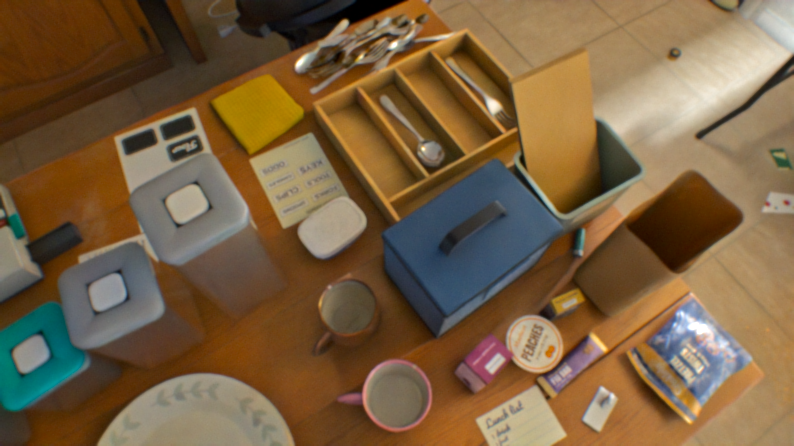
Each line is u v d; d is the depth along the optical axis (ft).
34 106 5.700
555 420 2.225
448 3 6.831
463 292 1.999
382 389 2.265
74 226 2.581
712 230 2.140
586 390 2.283
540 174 2.394
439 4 6.823
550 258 2.568
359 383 2.298
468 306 2.180
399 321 2.425
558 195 2.488
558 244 2.602
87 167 2.807
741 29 6.647
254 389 2.285
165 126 2.925
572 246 2.597
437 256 2.067
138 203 1.764
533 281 2.514
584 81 2.288
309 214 2.673
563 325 2.416
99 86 5.941
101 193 2.733
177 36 6.568
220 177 1.811
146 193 1.781
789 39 6.387
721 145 5.819
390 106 2.932
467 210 2.160
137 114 6.009
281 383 2.297
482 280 2.021
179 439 2.111
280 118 2.908
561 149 2.387
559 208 2.524
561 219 2.203
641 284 2.034
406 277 2.165
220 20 6.694
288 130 2.916
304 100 3.012
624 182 2.458
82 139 5.851
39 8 4.847
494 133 2.811
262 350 2.363
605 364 2.334
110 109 6.043
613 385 2.292
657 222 2.402
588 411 2.232
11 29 4.853
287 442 2.067
